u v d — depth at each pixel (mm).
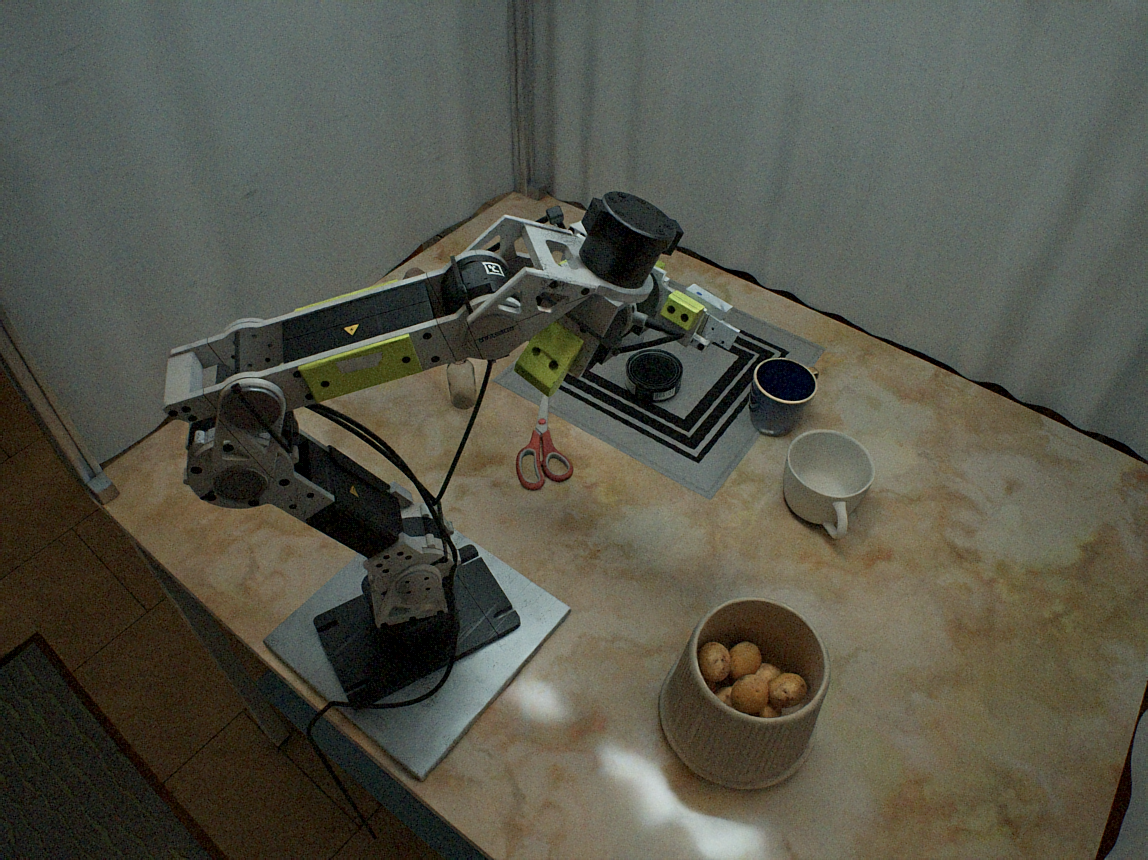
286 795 1660
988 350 1195
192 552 999
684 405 1192
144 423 1121
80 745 1708
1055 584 988
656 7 1201
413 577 784
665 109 1306
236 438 596
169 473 1085
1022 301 1121
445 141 1380
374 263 1358
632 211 598
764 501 1074
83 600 1962
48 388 933
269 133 1079
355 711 853
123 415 1086
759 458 1125
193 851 1570
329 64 1096
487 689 875
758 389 1100
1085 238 1020
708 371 1242
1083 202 994
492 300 575
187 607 1287
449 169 1422
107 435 1079
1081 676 901
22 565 2025
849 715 871
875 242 1218
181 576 974
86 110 859
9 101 782
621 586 982
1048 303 1107
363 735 847
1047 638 936
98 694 1793
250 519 1037
